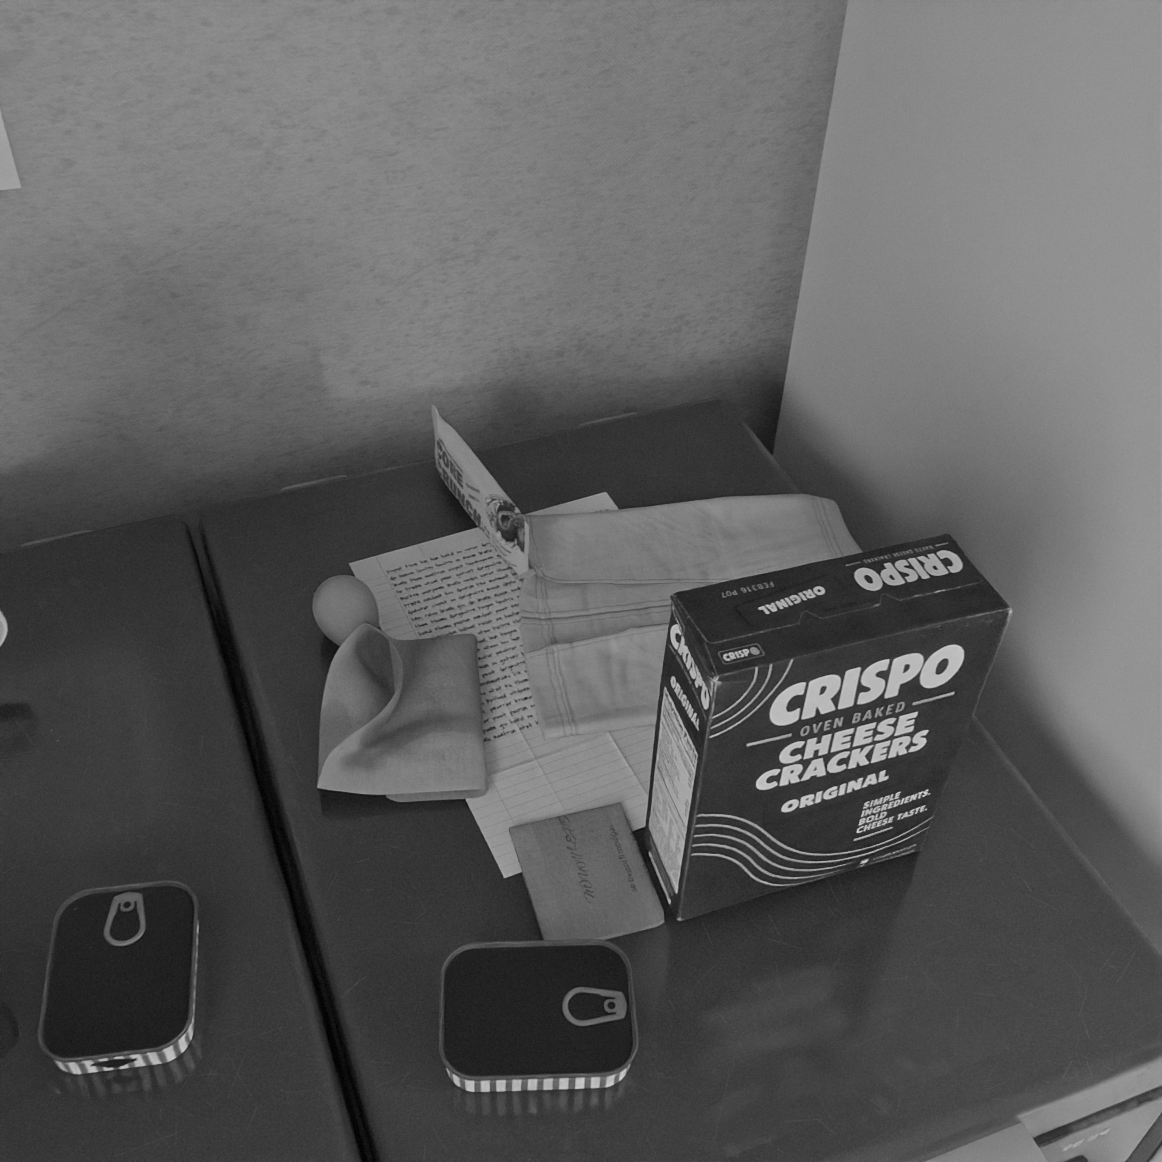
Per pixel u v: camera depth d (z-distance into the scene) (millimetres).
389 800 840
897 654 666
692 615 663
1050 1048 730
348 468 1203
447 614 958
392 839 819
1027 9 834
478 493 983
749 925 781
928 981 758
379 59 968
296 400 1135
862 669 665
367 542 1012
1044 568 949
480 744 855
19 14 865
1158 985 759
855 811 751
